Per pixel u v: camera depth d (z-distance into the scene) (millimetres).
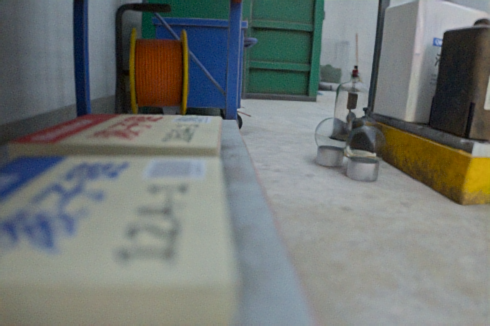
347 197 784
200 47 1336
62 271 165
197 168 365
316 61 3570
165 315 170
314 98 3695
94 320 166
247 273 262
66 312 162
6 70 824
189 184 313
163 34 1301
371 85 1301
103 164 360
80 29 953
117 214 239
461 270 483
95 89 1581
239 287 244
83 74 997
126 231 215
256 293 238
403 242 572
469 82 765
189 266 181
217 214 251
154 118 651
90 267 171
